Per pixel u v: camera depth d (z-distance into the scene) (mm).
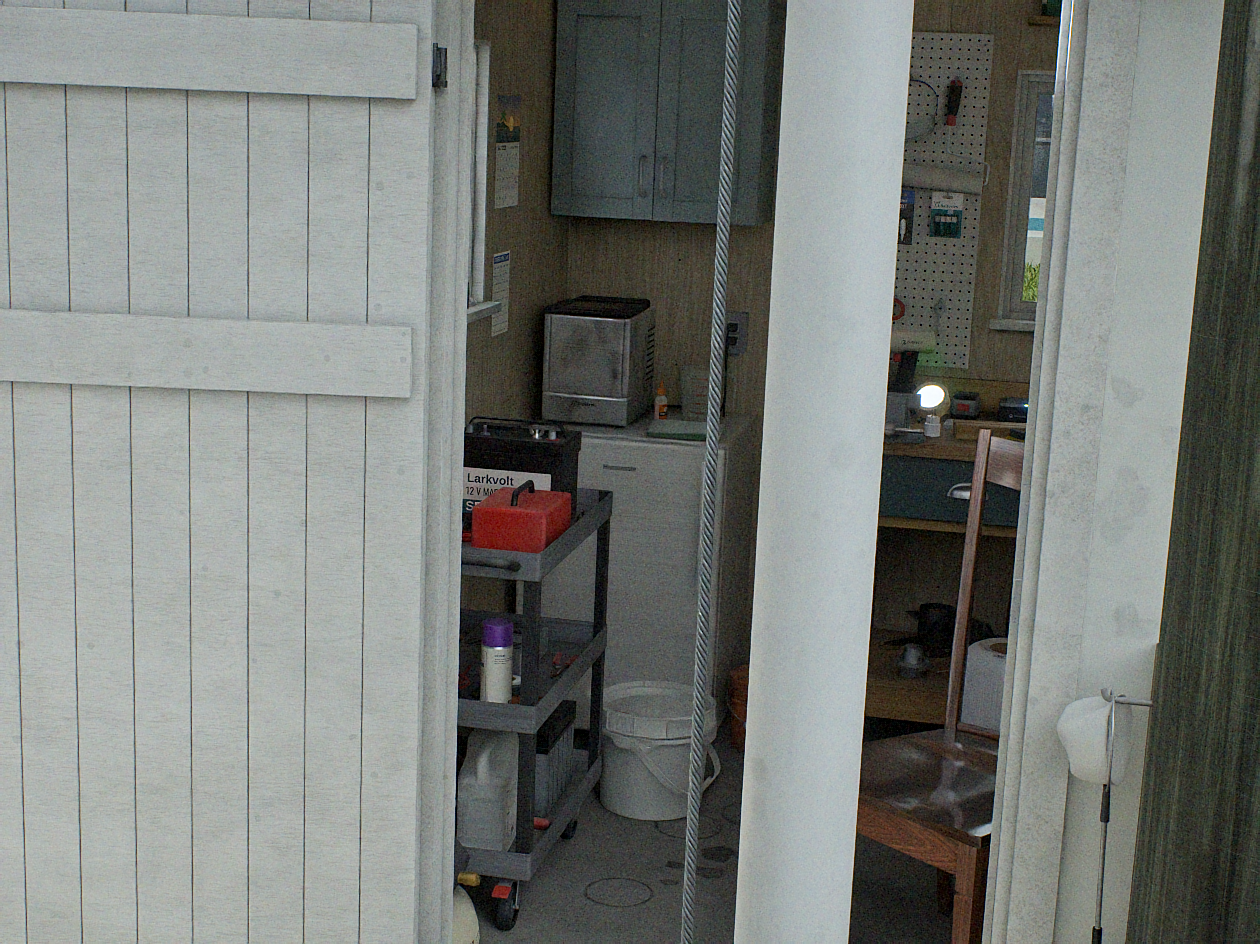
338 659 2992
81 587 2970
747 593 5468
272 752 3025
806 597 1094
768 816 1128
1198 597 1126
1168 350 2725
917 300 5243
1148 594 2798
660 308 5428
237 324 2861
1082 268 2713
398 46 2776
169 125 2822
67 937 3092
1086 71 2660
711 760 4981
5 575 2966
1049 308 2749
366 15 2788
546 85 5064
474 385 4640
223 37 2774
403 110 2817
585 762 4480
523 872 3856
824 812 1122
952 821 3419
